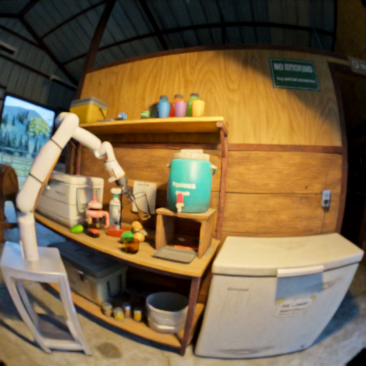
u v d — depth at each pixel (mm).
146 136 1658
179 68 1641
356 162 2247
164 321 870
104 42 4235
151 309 917
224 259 835
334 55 1150
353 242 1868
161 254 994
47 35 3867
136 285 1514
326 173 1133
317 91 1213
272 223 1236
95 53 2142
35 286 1163
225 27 3445
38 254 719
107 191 1725
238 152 1393
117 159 1729
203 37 3781
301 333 500
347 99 2577
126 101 1779
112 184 1715
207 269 1341
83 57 4752
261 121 1360
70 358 421
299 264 652
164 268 841
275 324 600
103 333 864
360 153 2134
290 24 2824
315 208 1130
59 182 1214
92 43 2118
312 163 1187
